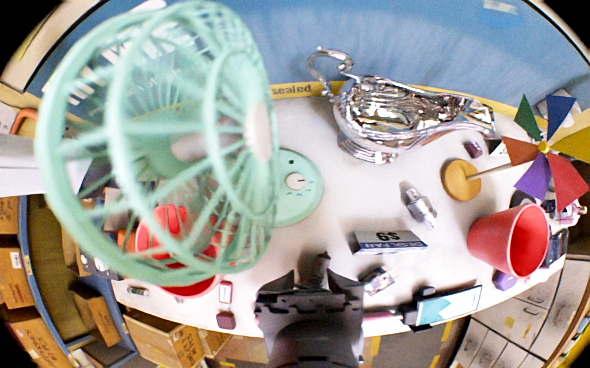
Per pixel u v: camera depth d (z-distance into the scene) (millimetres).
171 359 492
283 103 274
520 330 361
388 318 196
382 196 243
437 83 208
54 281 413
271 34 141
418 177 242
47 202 383
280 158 237
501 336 468
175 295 149
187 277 64
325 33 141
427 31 114
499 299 197
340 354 79
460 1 51
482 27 74
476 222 216
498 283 188
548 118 63
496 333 520
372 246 193
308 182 230
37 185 68
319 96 271
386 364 889
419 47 144
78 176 125
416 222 234
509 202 222
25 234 210
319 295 133
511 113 229
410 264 227
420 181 241
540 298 345
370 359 917
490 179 231
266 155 94
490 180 231
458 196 222
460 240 224
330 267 235
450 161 241
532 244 146
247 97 71
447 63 159
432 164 243
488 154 237
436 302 199
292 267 239
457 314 191
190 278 65
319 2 96
